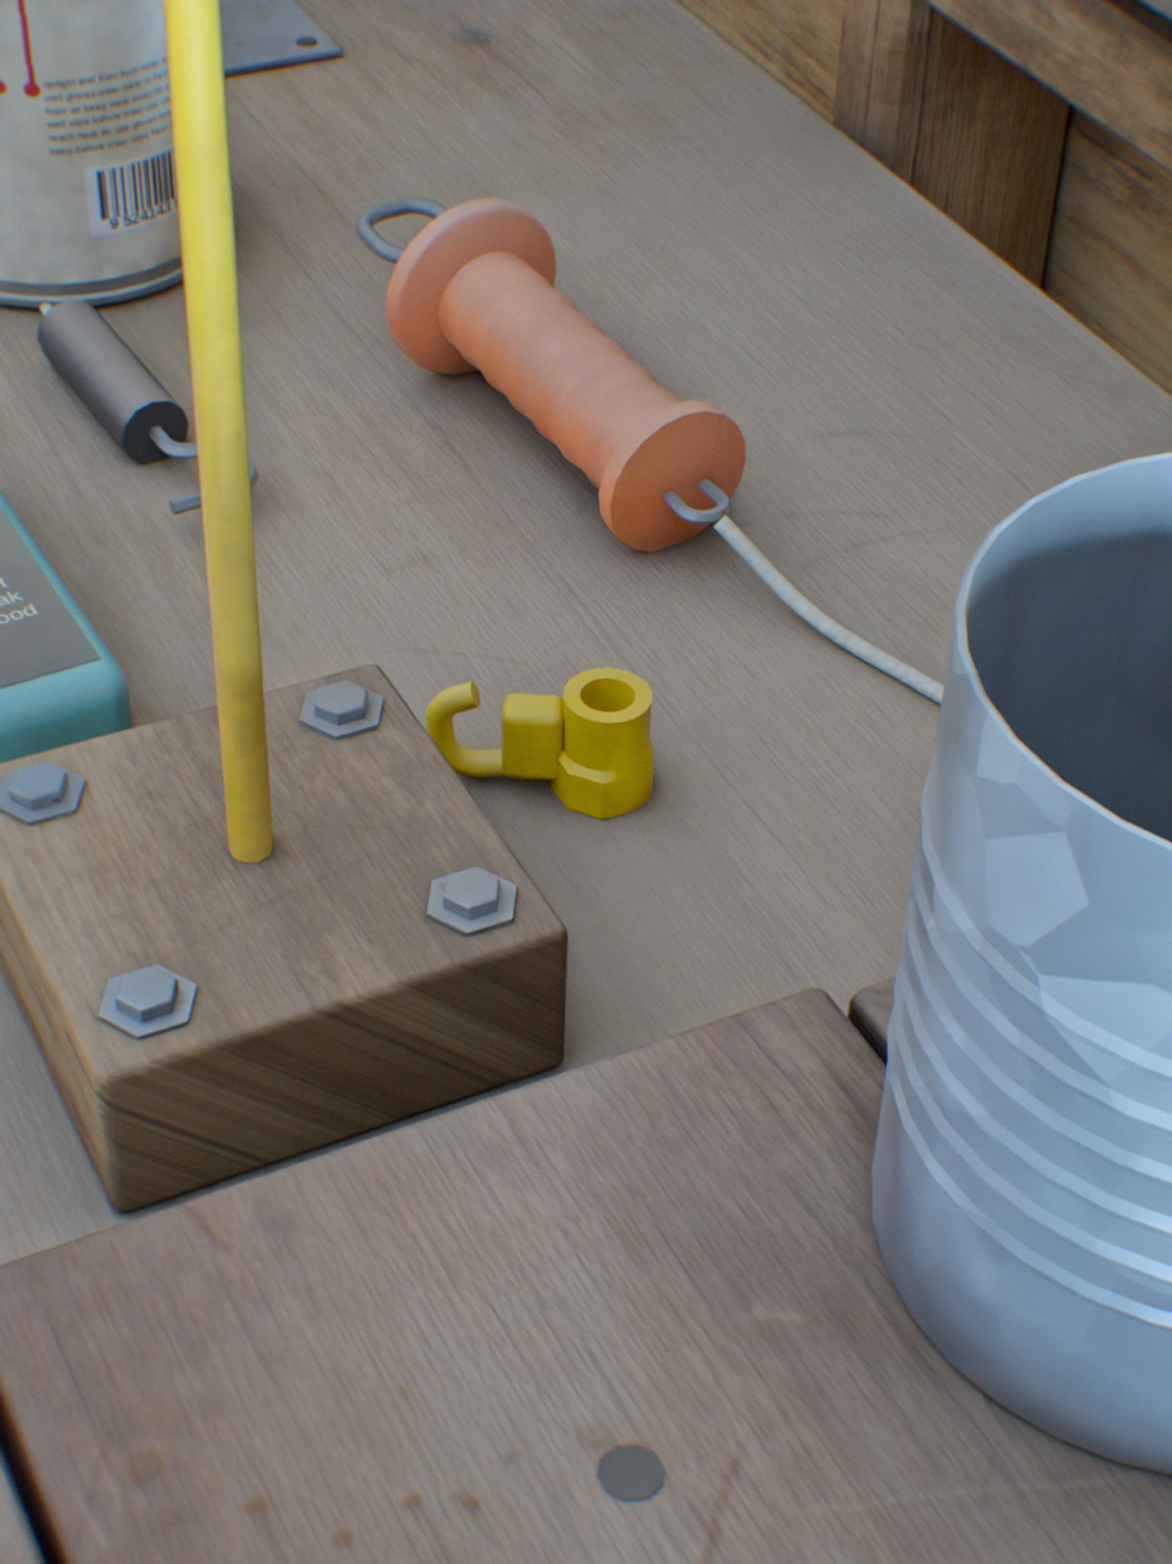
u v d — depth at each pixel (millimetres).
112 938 567
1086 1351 367
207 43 463
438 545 766
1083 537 379
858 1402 386
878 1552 367
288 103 991
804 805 679
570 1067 604
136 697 706
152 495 782
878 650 724
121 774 610
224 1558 362
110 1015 547
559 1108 430
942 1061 365
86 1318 394
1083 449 818
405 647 727
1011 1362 378
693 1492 373
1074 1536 370
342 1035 560
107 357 802
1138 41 826
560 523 777
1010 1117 354
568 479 795
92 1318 394
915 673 717
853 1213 415
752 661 727
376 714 629
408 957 565
